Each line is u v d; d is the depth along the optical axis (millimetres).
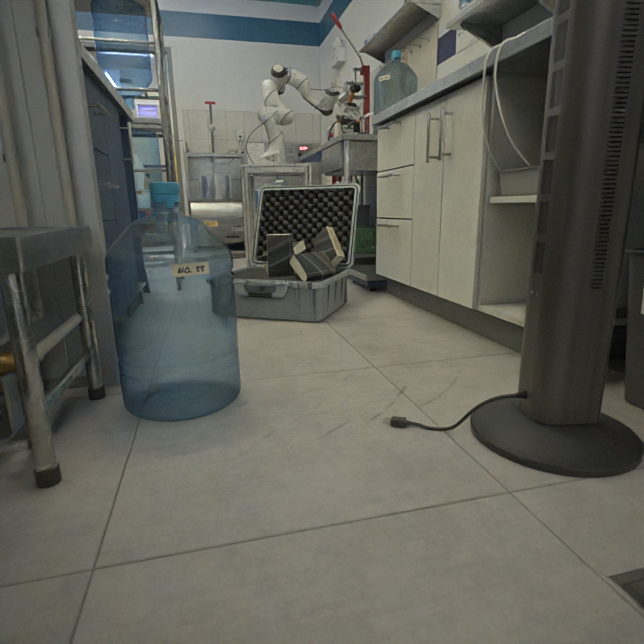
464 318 1659
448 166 1574
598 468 747
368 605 514
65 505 697
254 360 1349
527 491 714
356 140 2674
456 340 1517
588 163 714
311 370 1259
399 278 2053
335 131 4088
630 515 655
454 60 2517
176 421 968
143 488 737
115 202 1533
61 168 1008
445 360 1323
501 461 799
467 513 665
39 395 712
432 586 538
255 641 473
